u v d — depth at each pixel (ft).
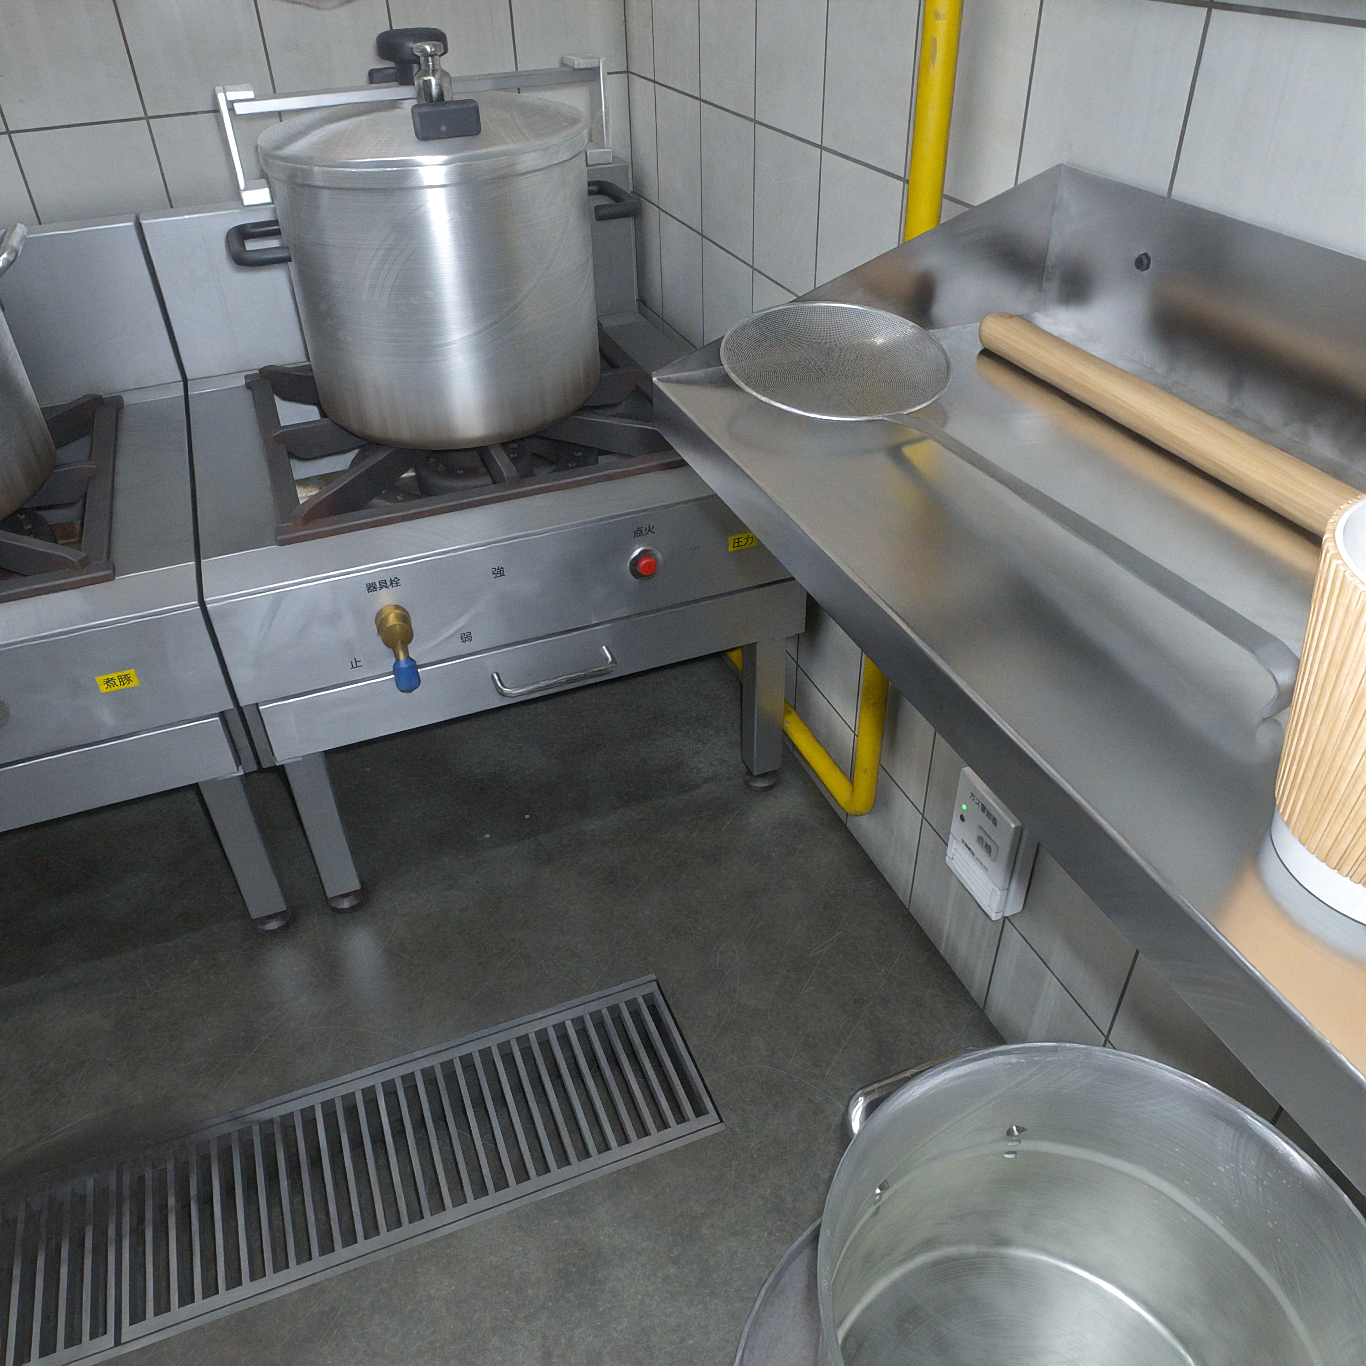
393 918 4.155
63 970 3.995
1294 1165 2.116
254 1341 2.960
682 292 4.748
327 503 3.551
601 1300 3.025
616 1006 3.831
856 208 3.260
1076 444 2.014
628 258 5.001
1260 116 1.924
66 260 4.195
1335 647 0.997
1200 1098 2.238
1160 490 1.863
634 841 4.447
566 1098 4.003
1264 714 1.352
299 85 4.299
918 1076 2.267
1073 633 1.531
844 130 3.216
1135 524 1.772
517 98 3.626
